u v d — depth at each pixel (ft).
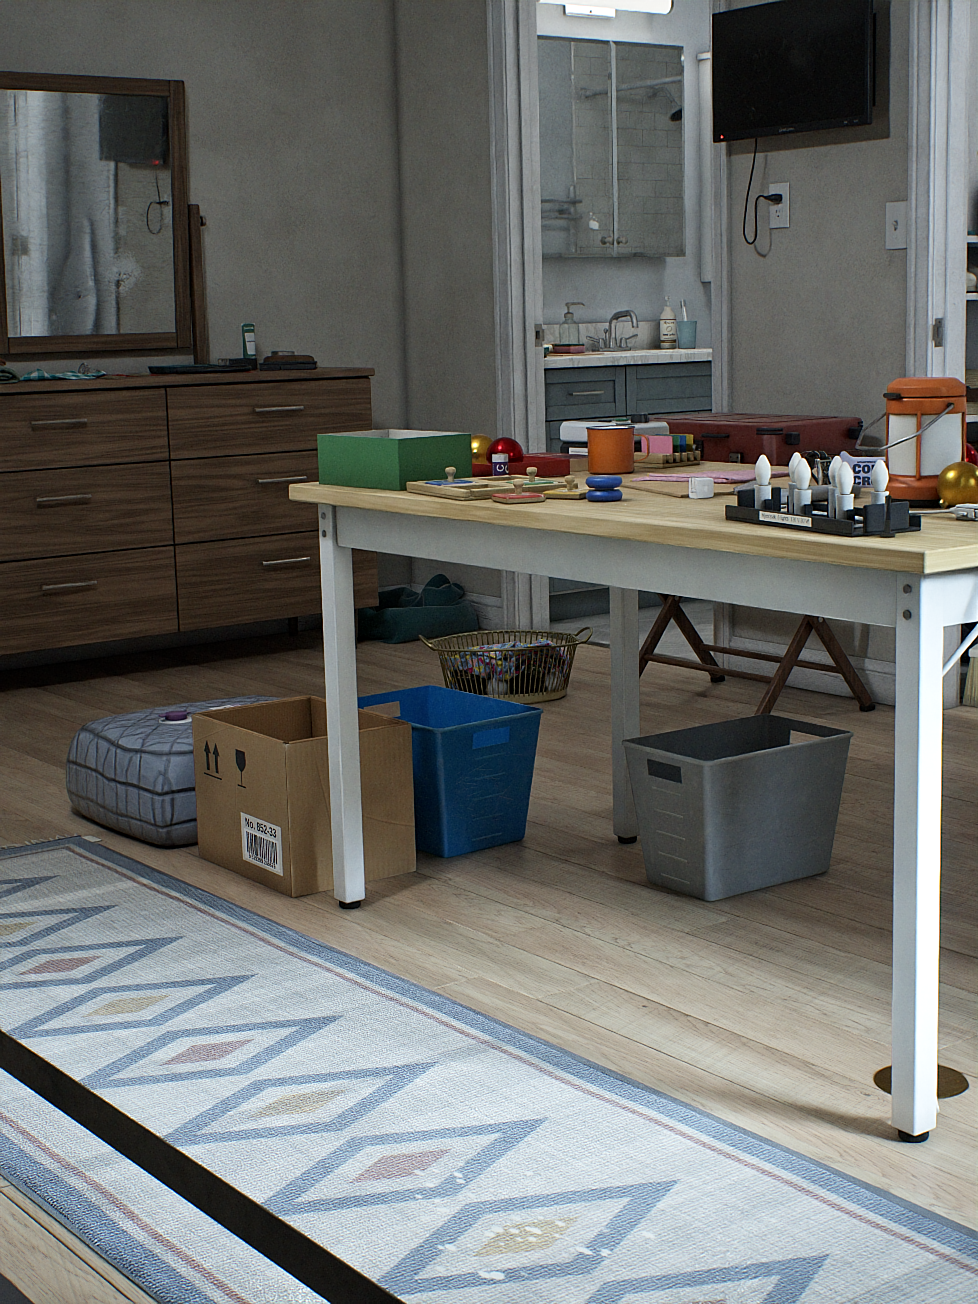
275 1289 6.890
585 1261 7.042
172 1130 8.255
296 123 20.563
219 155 20.079
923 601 7.566
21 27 18.676
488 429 20.675
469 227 20.500
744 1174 7.710
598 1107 8.386
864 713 16.322
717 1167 7.778
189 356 20.159
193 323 19.904
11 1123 8.372
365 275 21.298
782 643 17.586
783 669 15.859
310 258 20.864
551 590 21.122
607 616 21.791
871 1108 8.343
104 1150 8.080
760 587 8.299
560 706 16.932
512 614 20.699
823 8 15.821
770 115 16.429
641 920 10.973
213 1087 8.712
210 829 12.318
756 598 8.326
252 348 19.968
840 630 17.001
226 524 18.815
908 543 7.599
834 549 7.730
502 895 11.509
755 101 16.546
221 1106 8.493
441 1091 8.601
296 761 11.455
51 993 9.984
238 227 20.310
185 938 10.803
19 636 17.696
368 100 21.048
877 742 15.239
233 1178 7.790
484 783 12.366
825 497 9.265
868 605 7.823
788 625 17.498
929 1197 7.501
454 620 20.680
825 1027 9.284
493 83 19.818
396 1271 6.996
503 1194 7.578
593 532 8.902
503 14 19.596
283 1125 8.278
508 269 20.024
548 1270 6.982
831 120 15.902
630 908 11.202
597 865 12.077
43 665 19.603
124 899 11.580
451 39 20.344
